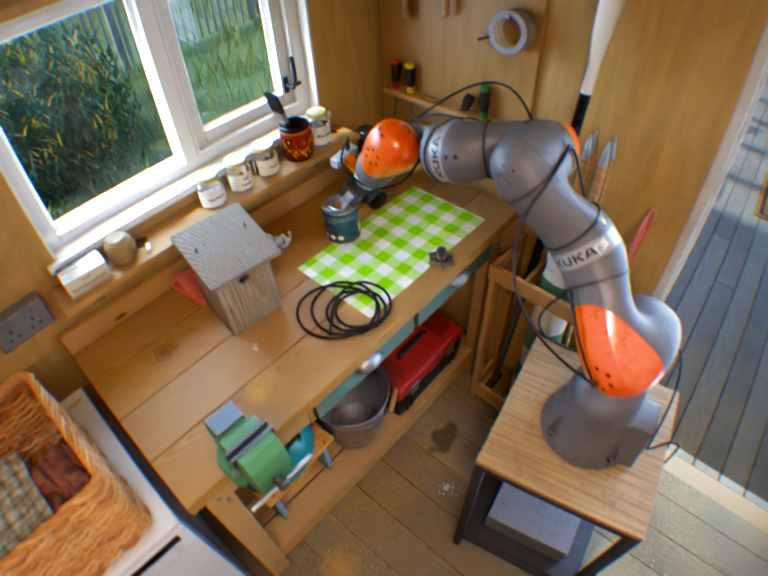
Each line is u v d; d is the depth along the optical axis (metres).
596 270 0.862
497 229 1.506
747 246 2.717
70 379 1.269
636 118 1.156
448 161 0.986
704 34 0.926
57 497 0.926
